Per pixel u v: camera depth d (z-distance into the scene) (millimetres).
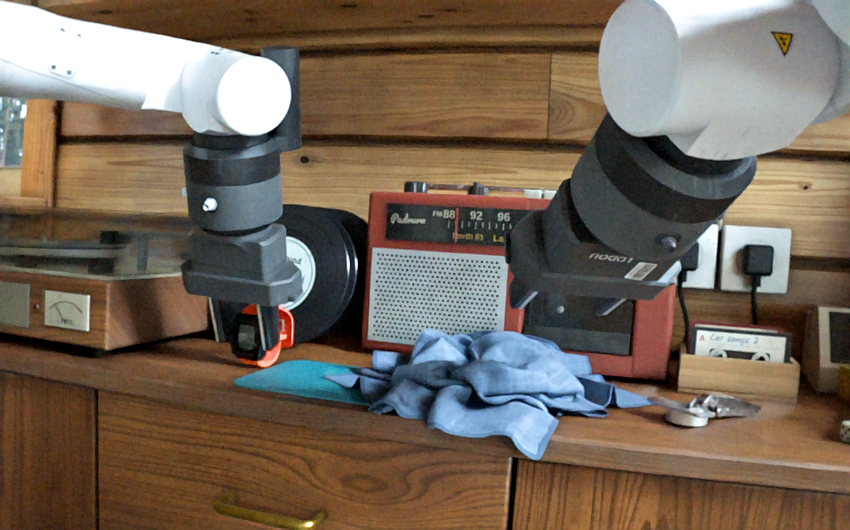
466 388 587
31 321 710
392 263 819
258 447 614
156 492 648
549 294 786
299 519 604
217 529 629
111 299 683
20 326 715
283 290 652
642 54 306
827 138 857
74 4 942
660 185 356
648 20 298
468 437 547
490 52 989
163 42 592
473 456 558
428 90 1012
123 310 702
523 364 622
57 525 688
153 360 710
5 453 707
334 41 1053
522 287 513
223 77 542
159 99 611
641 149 358
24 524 702
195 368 689
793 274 873
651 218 376
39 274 710
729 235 866
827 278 860
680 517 511
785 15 305
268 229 655
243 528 621
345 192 1051
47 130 1205
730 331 692
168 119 1142
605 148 380
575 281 465
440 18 961
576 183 417
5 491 709
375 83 1035
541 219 478
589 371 741
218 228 615
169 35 1106
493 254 782
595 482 530
